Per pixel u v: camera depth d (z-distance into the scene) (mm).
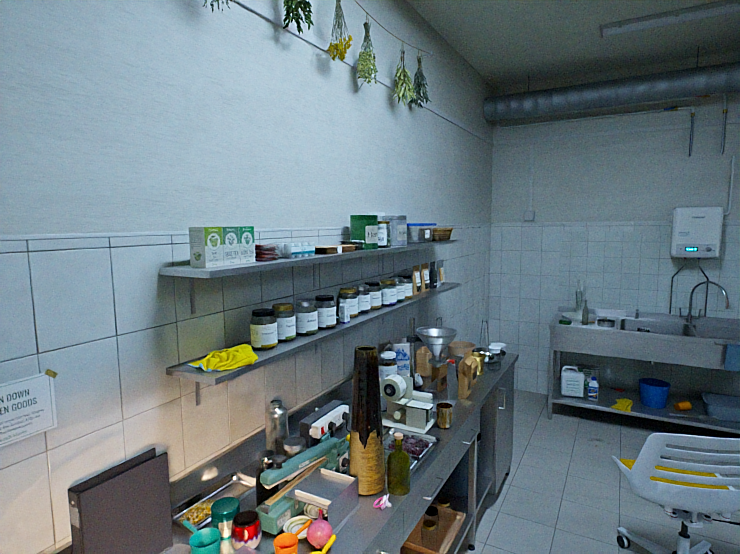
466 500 2697
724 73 3603
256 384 1853
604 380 4617
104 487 1170
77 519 1128
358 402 1573
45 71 1138
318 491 1470
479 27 3306
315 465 1625
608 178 4411
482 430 2929
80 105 1213
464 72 3957
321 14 2119
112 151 1292
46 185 1151
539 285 4818
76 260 1222
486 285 4951
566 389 4303
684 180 4131
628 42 3631
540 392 4932
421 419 2063
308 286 2129
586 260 4576
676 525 2805
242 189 1734
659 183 4222
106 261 1292
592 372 4429
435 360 2321
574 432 4028
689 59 4023
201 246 1410
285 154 1942
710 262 4102
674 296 4258
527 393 4941
